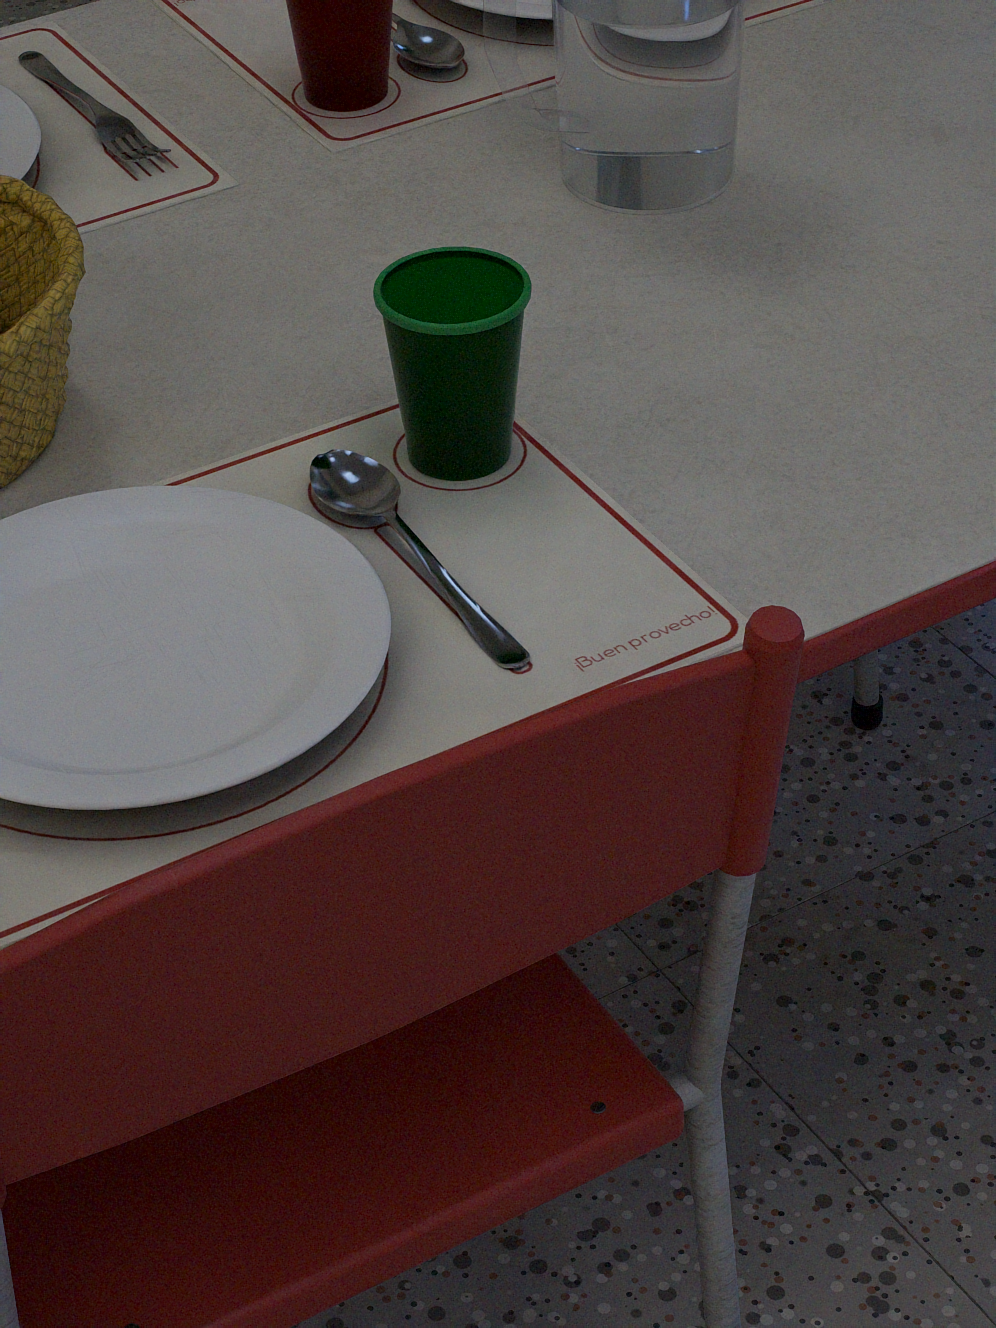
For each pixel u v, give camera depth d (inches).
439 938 44.79
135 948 40.61
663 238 59.13
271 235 59.74
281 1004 43.60
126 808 43.70
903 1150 68.91
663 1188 68.17
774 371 54.82
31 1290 49.05
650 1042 72.09
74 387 55.13
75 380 55.33
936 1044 71.73
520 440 52.99
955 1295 65.31
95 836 44.32
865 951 74.51
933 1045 71.70
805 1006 72.95
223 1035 43.30
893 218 59.51
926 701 82.83
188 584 49.19
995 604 86.51
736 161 61.75
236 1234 50.02
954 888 76.36
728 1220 55.00
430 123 63.61
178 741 45.73
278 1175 51.16
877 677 81.06
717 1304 56.00
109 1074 42.35
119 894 39.97
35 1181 51.15
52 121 64.10
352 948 43.63
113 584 49.26
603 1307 65.34
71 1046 41.35
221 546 49.71
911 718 82.22
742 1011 72.88
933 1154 68.78
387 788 41.46
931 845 77.78
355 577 48.31
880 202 60.08
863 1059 71.39
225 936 41.61
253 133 63.51
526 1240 67.01
